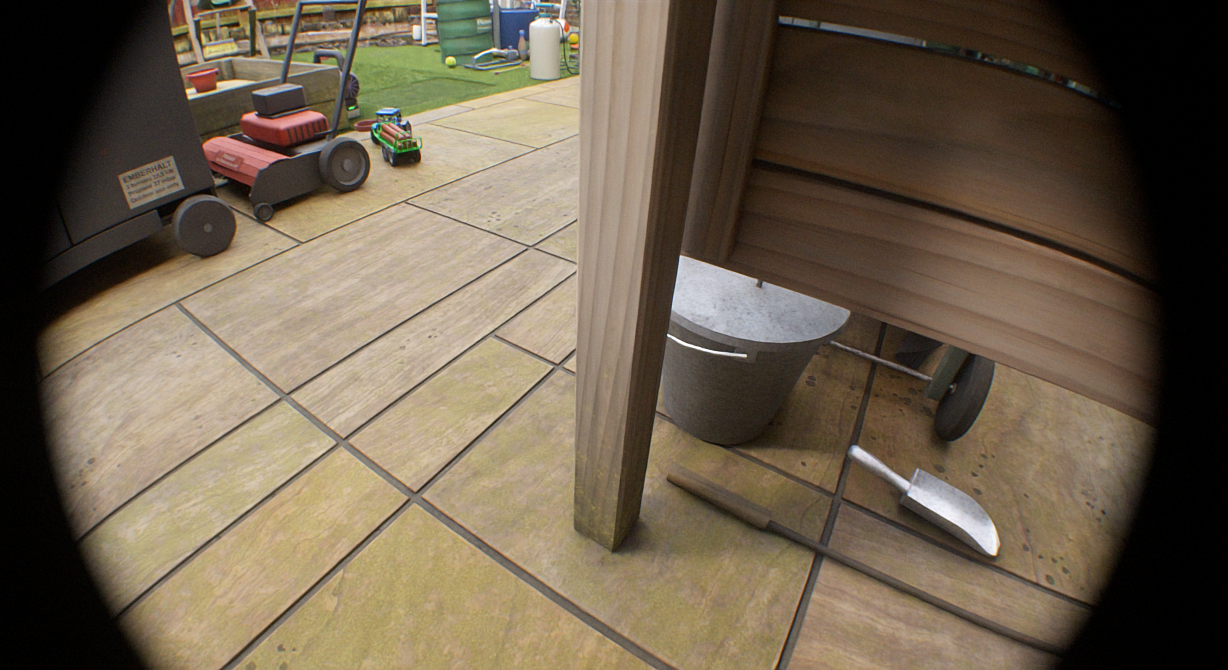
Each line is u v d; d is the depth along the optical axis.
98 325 0.830
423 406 0.719
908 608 0.501
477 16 3.010
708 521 0.588
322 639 0.453
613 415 0.423
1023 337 0.311
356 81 1.952
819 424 0.723
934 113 0.281
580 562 0.541
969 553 0.554
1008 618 0.483
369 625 0.469
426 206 1.289
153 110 0.850
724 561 0.547
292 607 0.480
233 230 1.067
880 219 0.330
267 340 0.823
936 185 0.300
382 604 0.488
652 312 0.365
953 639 0.470
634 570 0.536
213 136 1.475
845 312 0.562
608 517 0.514
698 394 0.624
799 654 0.466
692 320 0.538
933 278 0.329
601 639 0.476
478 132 1.863
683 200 0.337
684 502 0.609
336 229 1.178
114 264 1.015
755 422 0.646
